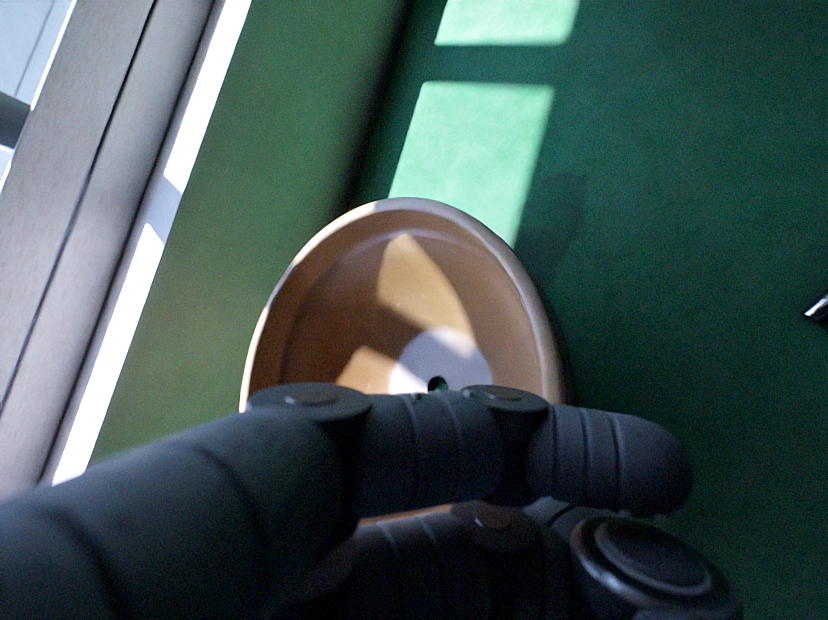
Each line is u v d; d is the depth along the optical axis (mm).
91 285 407
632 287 270
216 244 386
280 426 62
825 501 192
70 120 374
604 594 77
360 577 78
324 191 482
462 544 90
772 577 196
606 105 315
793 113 238
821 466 195
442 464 79
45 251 376
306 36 424
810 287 214
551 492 90
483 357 316
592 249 293
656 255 265
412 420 81
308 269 324
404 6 536
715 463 220
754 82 255
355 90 493
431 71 464
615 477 83
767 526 202
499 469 85
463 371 325
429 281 321
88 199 393
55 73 360
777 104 244
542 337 174
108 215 408
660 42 301
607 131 309
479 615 84
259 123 399
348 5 461
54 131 367
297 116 433
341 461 71
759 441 212
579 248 300
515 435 89
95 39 378
